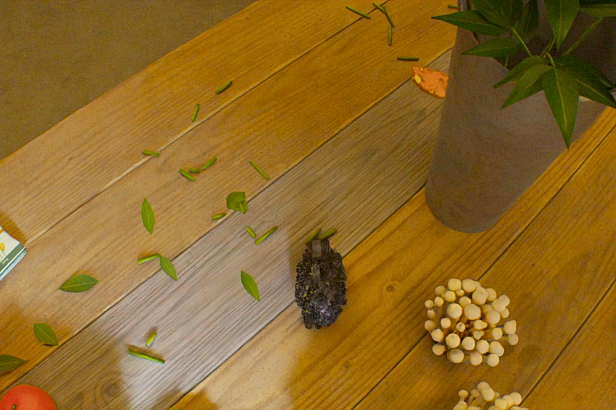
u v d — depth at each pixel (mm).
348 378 729
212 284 778
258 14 1033
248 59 977
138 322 744
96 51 2161
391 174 885
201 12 2298
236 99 937
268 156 884
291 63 984
